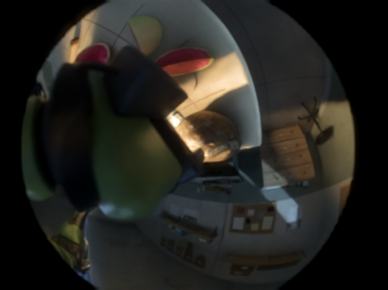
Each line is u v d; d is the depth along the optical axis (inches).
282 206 32.46
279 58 12.53
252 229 37.40
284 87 21.63
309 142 31.00
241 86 4.86
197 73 4.80
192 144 6.40
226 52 3.16
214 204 65.01
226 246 39.90
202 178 59.17
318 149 22.26
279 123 39.96
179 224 67.96
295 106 25.43
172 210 85.25
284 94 24.36
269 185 34.35
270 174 36.39
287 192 34.29
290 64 11.30
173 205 87.83
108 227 63.09
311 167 19.18
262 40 10.21
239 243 36.43
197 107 7.39
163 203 96.75
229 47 2.83
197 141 6.07
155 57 3.91
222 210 58.67
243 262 20.71
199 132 5.73
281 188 38.72
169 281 17.92
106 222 71.22
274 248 18.10
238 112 6.89
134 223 110.76
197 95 6.36
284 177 30.12
